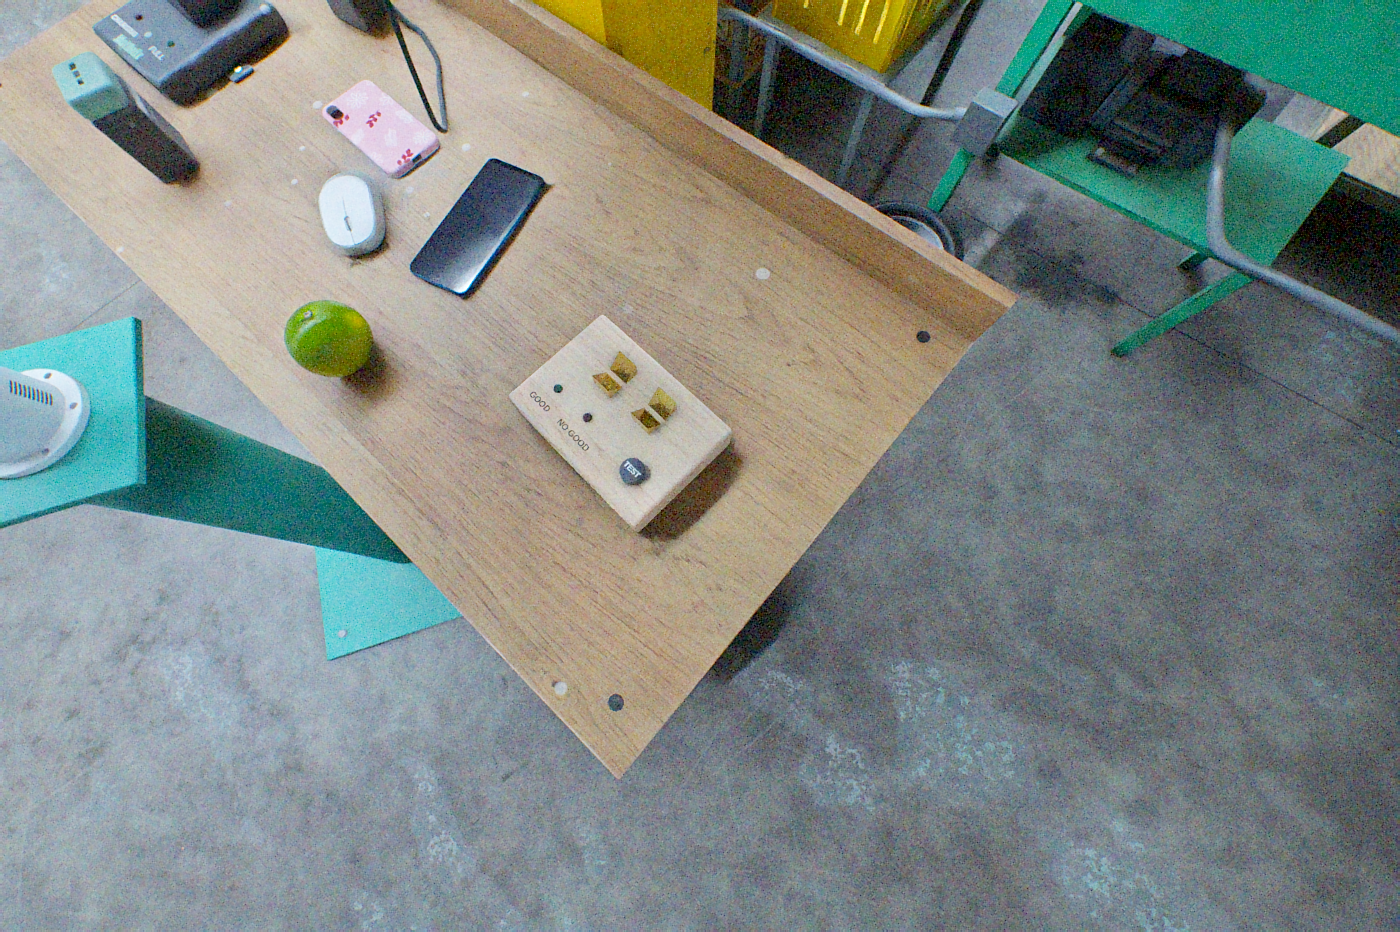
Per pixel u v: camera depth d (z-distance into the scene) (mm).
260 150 637
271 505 846
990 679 1213
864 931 1093
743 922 1108
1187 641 1216
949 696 1208
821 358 514
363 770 1233
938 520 1325
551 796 1195
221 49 658
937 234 1391
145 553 1421
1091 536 1293
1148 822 1122
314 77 669
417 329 550
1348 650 1196
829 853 1134
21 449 568
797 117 1734
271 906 1168
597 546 473
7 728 1312
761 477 482
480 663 1288
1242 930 1067
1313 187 1147
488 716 1251
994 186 1608
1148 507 1306
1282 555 1259
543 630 454
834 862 1128
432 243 569
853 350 514
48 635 1372
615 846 1159
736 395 507
